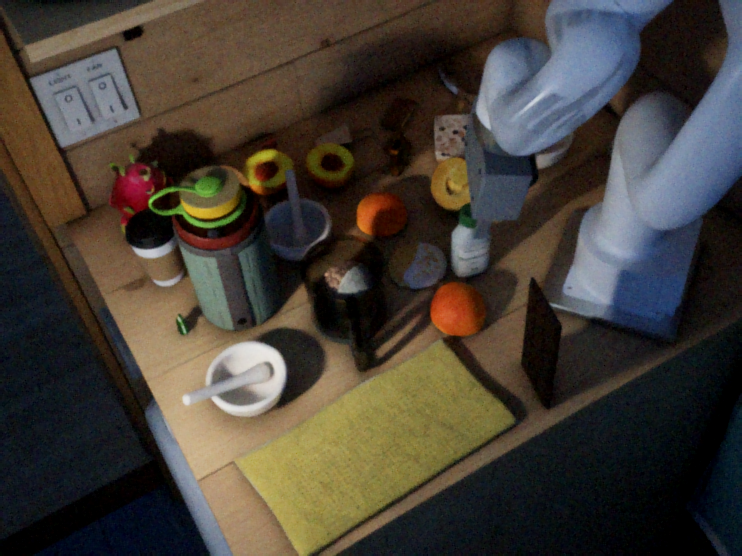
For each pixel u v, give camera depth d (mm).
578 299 1200
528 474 1203
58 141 1258
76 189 1318
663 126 983
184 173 1406
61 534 2025
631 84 1360
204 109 1354
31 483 2111
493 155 1034
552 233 1287
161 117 1325
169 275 1245
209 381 1113
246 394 1144
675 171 905
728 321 1179
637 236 1114
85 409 2223
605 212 1125
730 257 1242
